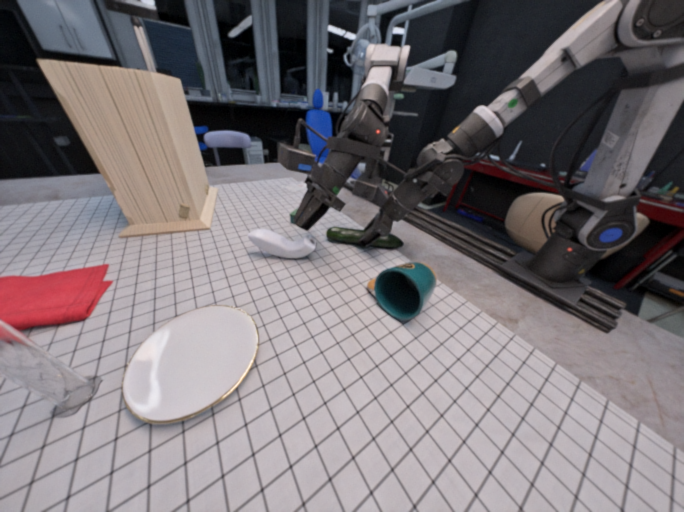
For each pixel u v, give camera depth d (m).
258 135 3.631
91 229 0.493
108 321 0.307
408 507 0.186
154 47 2.634
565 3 1.866
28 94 1.955
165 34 2.625
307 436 0.220
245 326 0.303
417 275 0.319
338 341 0.311
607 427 0.248
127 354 0.272
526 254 0.509
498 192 2.667
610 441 0.237
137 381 0.236
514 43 2.197
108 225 0.512
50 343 0.275
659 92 0.260
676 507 0.198
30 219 0.507
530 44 2.106
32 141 2.086
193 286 0.375
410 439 0.225
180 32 2.680
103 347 0.277
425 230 0.611
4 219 0.498
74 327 0.296
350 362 0.287
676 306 1.703
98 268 0.385
